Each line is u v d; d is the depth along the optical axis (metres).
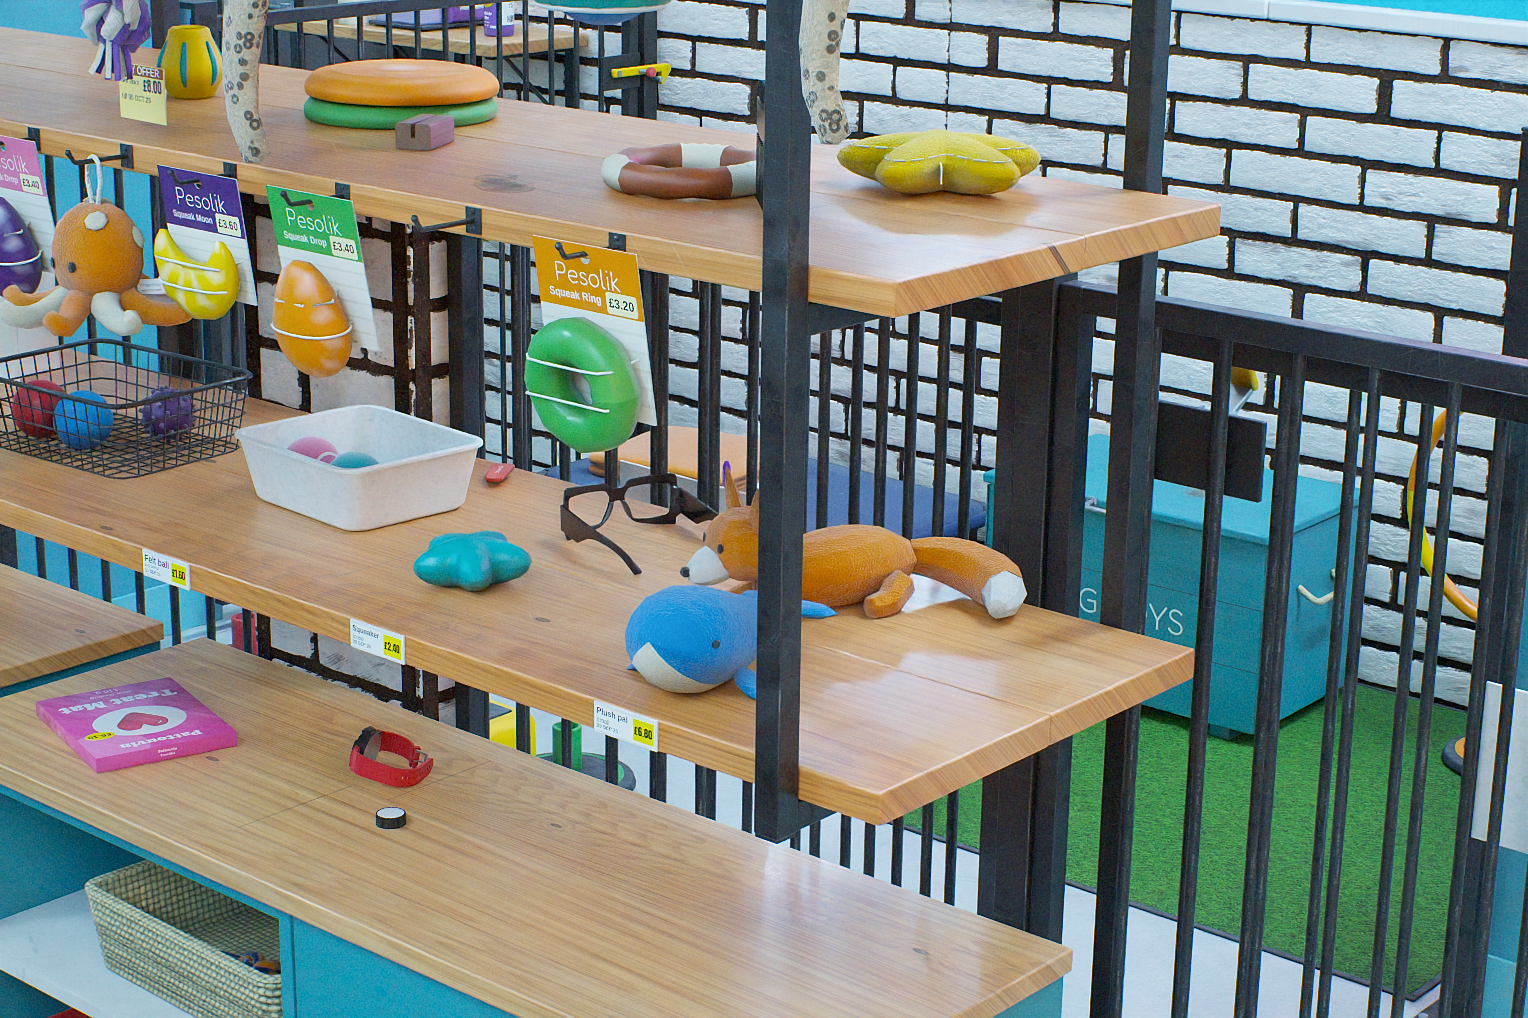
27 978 2.991
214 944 3.042
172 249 2.373
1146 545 2.511
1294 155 4.749
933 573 2.461
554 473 5.428
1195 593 4.559
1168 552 4.577
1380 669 4.846
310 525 2.654
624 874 2.645
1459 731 4.648
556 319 2.103
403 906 2.566
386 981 2.539
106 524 2.647
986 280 1.995
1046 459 2.545
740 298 5.671
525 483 2.808
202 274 2.343
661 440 2.892
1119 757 2.652
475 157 2.399
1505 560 3.413
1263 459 2.504
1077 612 2.592
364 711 3.060
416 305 3.023
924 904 2.589
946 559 2.452
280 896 2.601
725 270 2.013
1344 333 2.319
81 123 2.563
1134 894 3.989
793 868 2.665
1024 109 5.099
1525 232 3.303
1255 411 4.912
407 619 2.387
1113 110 4.971
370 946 2.523
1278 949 3.817
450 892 2.599
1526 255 3.308
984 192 2.225
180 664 3.199
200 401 3.115
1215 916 3.919
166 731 2.941
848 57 5.355
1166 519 4.551
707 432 2.930
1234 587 4.507
